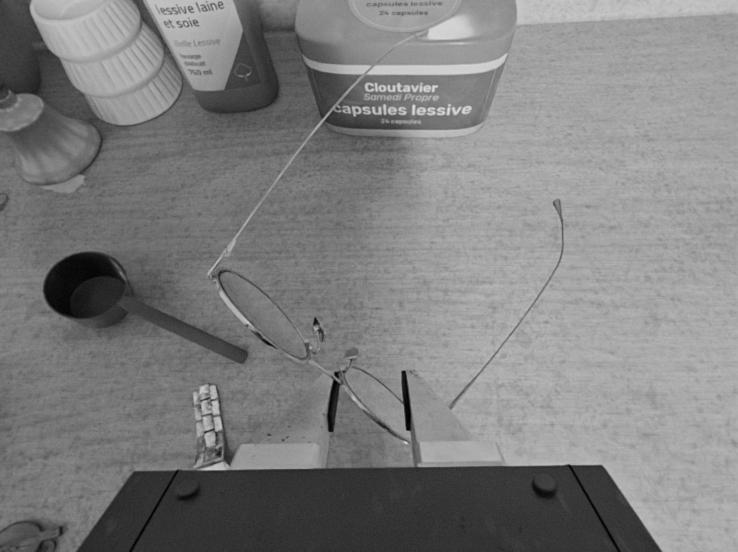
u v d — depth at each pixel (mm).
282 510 108
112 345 328
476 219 356
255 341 322
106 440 297
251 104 419
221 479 118
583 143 384
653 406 284
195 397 304
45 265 364
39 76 460
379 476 118
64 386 316
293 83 442
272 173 392
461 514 105
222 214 375
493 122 401
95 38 358
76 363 323
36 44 493
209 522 105
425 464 130
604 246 338
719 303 312
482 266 337
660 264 328
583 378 295
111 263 322
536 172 373
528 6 447
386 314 324
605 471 117
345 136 406
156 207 383
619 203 354
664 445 273
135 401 308
